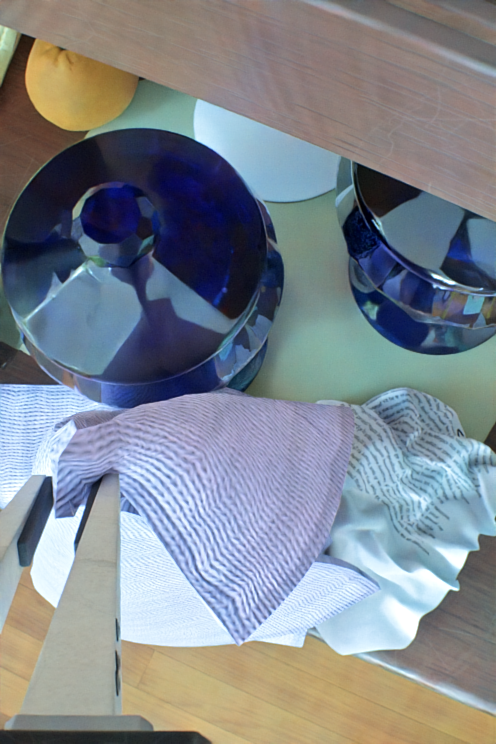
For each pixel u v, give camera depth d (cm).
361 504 47.0
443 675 47.5
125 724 11.9
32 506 19.9
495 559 48.2
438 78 14.3
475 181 17.3
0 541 17.9
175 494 22.5
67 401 50.0
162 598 36.8
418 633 47.9
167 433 22.1
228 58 16.9
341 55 15.0
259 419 26.0
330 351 50.1
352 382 49.8
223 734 130.4
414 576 47.5
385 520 46.8
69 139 52.8
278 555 24.9
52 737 10.0
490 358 49.6
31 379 50.9
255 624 24.7
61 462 19.7
